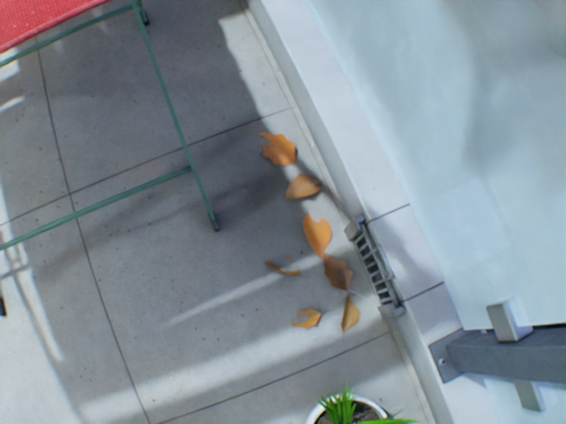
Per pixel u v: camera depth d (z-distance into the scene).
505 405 0.606
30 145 0.785
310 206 0.772
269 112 0.809
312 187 0.777
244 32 0.847
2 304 0.711
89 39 0.839
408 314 0.646
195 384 0.701
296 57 0.724
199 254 0.749
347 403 0.590
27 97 0.808
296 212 0.769
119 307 0.725
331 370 0.712
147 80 0.819
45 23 0.311
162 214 0.762
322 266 0.750
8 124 0.794
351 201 0.718
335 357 0.717
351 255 0.755
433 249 0.658
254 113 0.808
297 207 0.771
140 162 0.782
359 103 0.708
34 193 0.765
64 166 0.777
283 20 0.741
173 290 0.734
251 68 0.829
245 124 0.802
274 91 0.819
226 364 0.710
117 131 0.794
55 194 0.765
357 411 0.639
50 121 0.797
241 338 0.720
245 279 0.742
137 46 0.836
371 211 0.669
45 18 0.313
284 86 0.821
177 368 0.706
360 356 0.718
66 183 0.770
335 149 0.695
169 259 0.746
